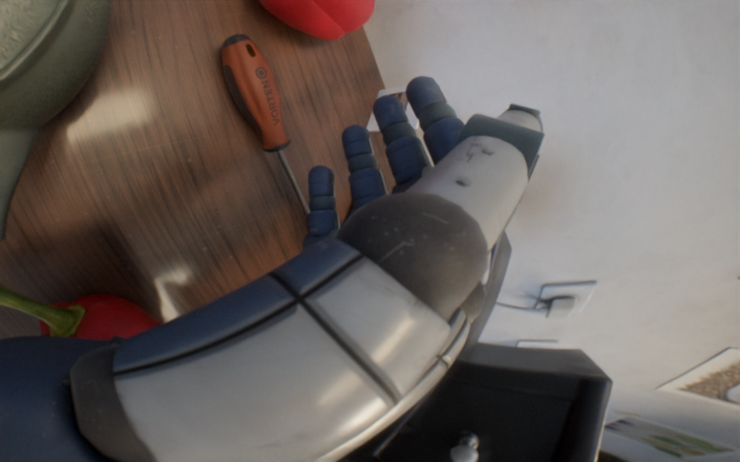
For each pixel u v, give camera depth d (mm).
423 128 85
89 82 108
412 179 84
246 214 142
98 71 111
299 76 193
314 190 108
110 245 92
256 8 182
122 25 123
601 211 121
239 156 150
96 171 100
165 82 133
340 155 201
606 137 125
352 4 152
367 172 101
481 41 203
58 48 59
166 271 104
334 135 202
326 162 190
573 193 150
